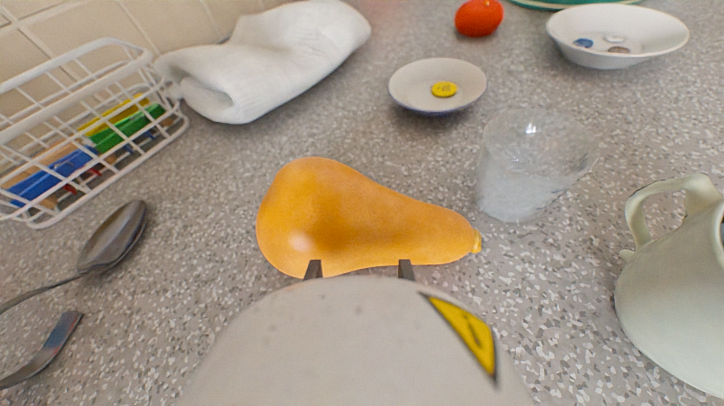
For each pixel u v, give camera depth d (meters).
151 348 0.144
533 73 0.243
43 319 0.164
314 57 0.251
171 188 0.220
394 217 0.120
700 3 0.276
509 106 0.220
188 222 0.195
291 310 0.050
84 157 0.233
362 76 0.283
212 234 0.185
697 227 0.082
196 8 0.367
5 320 0.167
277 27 0.310
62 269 0.186
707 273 0.074
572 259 0.140
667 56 0.230
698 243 0.078
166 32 0.350
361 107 0.249
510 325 0.126
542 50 0.264
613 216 0.150
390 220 0.119
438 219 0.128
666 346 0.089
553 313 0.126
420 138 0.212
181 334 0.146
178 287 0.164
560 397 0.108
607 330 0.119
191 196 0.211
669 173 0.161
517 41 0.281
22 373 0.137
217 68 0.216
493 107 0.222
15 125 0.170
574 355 0.115
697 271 0.077
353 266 0.122
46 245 0.202
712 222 0.077
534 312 0.128
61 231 0.209
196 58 0.237
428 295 0.056
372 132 0.225
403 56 0.296
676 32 0.214
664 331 0.088
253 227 0.183
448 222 0.128
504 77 0.245
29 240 0.208
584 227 0.149
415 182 0.186
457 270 0.145
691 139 0.174
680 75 0.213
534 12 0.316
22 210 0.193
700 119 0.183
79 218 0.215
